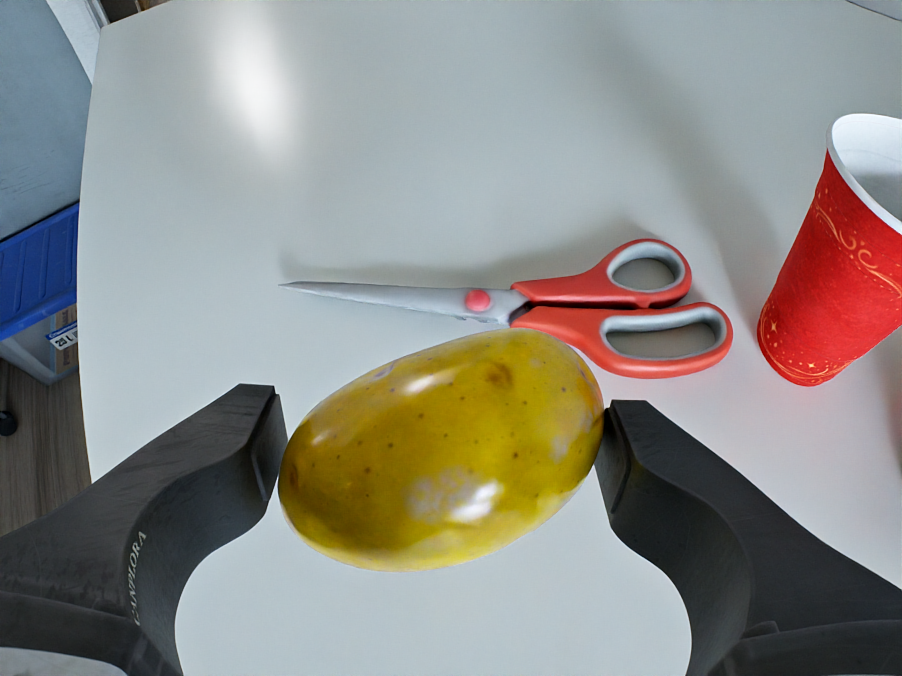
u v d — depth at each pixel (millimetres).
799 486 189
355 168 304
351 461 92
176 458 89
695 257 259
